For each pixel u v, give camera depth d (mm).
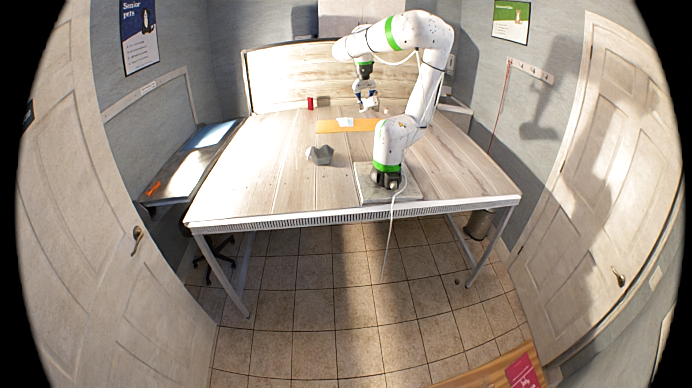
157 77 1041
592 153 652
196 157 1258
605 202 563
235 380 1042
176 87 1332
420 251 1852
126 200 566
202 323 1110
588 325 585
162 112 1198
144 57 812
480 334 1267
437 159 1172
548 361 877
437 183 998
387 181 871
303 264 1750
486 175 1080
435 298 1521
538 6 737
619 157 412
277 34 1890
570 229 893
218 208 854
